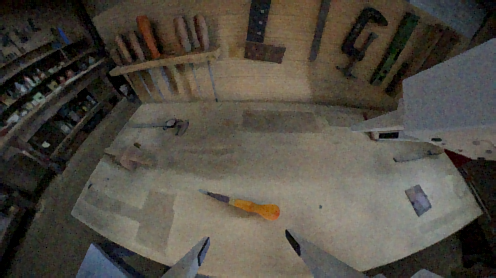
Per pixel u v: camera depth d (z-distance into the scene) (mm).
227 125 375
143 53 290
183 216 219
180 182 266
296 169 275
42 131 867
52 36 953
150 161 275
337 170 263
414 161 241
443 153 233
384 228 163
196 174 279
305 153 301
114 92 2011
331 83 362
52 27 905
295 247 77
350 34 233
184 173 281
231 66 357
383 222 171
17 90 628
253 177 270
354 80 338
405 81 56
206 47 278
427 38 176
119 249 264
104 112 1874
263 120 382
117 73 304
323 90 386
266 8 227
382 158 266
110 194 237
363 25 205
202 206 233
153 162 301
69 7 1036
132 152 281
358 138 317
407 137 99
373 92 356
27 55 687
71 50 1269
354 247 157
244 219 215
